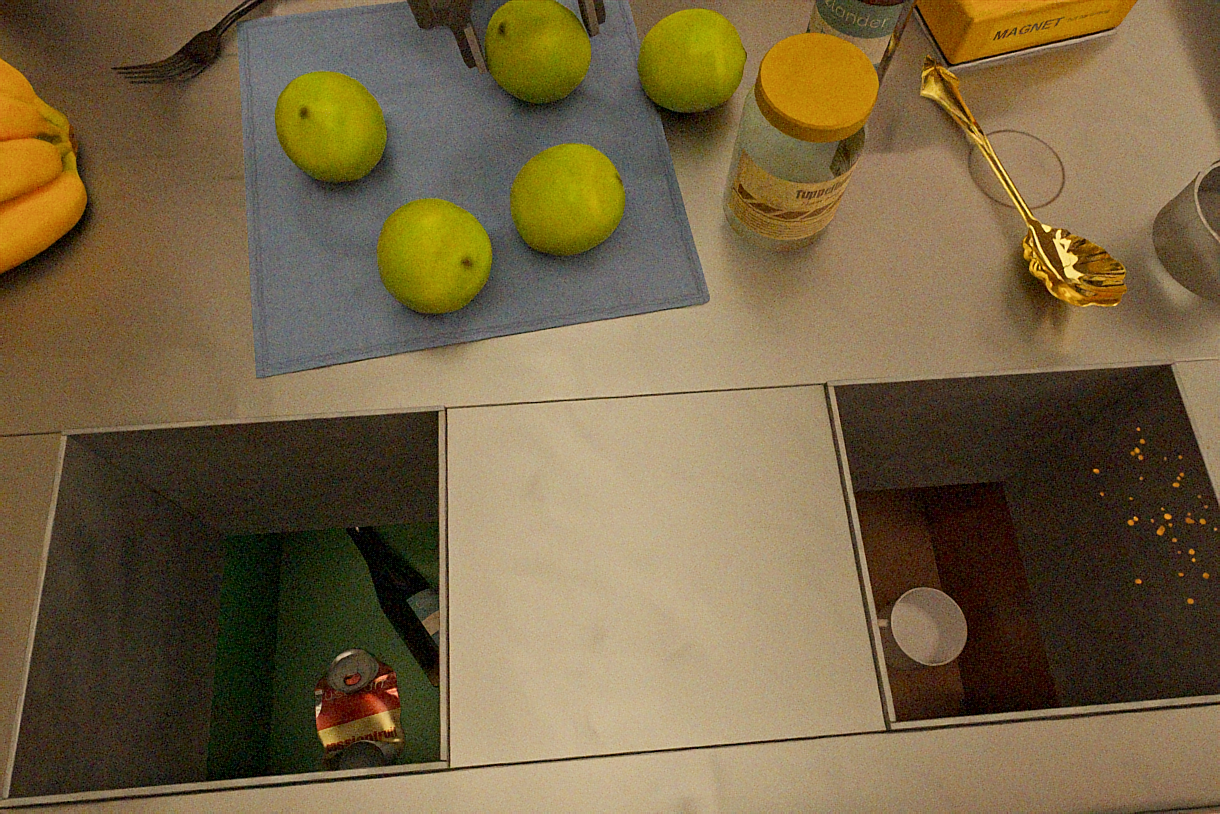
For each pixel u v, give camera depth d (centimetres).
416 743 101.3
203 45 63.0
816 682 48.1
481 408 53.6
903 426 62.3
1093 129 63.0
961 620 100.4
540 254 57.7
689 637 48.8
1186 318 57.4
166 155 59.9
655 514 51.4
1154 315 57.4
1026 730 47.5
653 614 49.2
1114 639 63.0
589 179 52.1
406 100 62.1
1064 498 68.3
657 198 59.6
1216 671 53.1
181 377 53.8
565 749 46.5
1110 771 46.8
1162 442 56.6
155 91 61.9
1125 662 61.9
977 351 56.0
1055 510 69.7
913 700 104.6
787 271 57.9
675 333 55.9
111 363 54.0
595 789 45.8
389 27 64.6
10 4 64.5
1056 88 64.3
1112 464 62.0
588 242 53.8
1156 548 57.9
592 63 63.8
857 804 45.9
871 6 54.2
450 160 60.3
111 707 54.5
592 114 62.1
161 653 61.5
